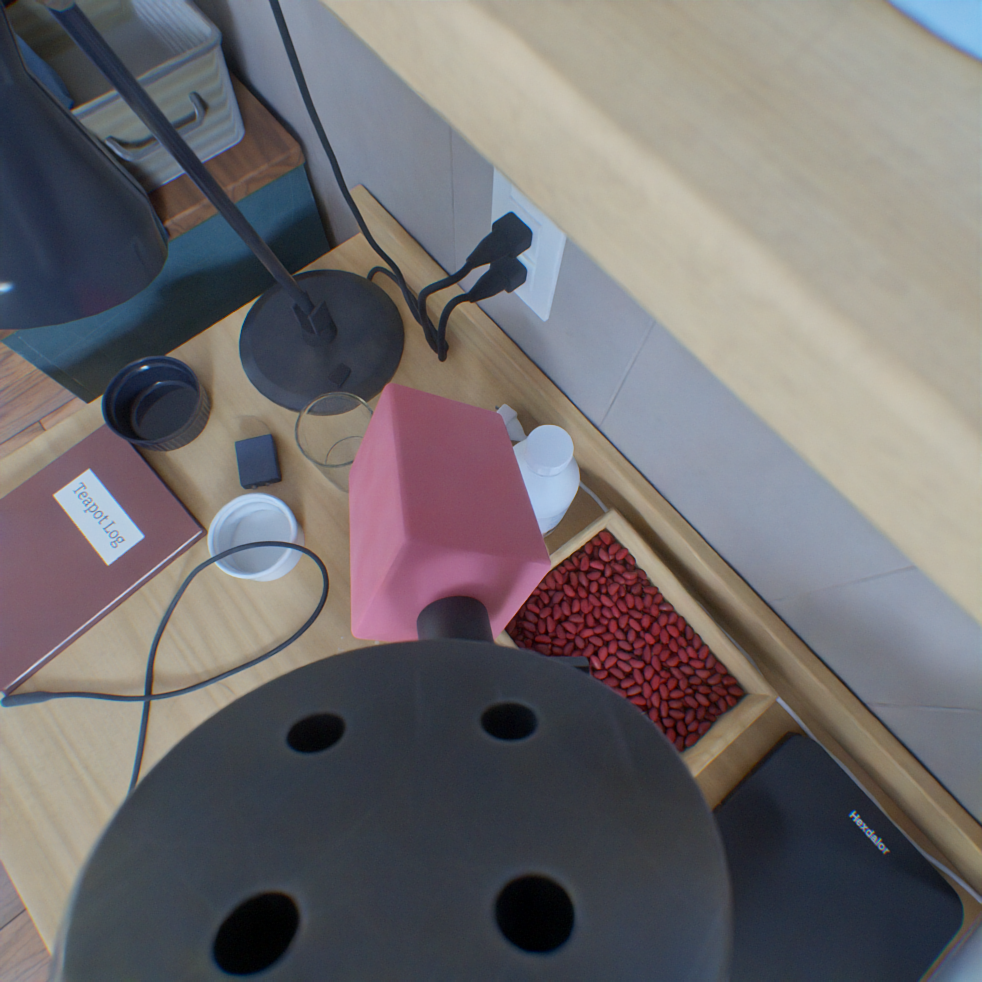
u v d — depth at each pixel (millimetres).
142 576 528
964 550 60
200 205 628
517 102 71
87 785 489
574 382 517
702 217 61
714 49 68
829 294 58
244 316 631
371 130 523
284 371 588
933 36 69
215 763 66
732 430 382
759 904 446
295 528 520
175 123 586
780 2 70
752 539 446
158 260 306
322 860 54
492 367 599
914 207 61
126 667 519
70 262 263
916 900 449
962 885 476
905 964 436
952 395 54
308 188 717
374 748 67
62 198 256
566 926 52
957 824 438
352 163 604
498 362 578
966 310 57
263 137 656
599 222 73
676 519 507
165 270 672
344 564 550
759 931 441
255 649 525
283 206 713
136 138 572
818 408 64
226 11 618
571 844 55
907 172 63
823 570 399
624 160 64
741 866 454
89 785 489
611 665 509
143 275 295
